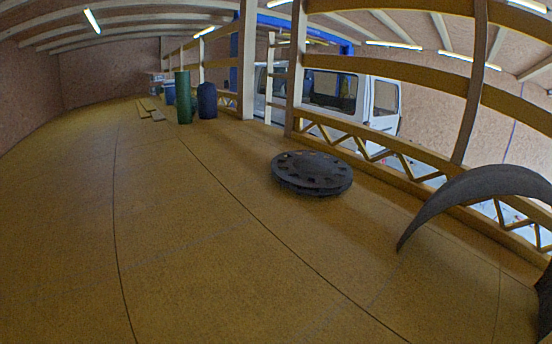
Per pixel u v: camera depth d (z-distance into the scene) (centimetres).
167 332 32.1
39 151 114.5
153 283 43.2
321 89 657.4
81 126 187.8
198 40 258.6
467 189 37.6
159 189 83.1
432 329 30.6
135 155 113.8
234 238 62.3
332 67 111.8
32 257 33.1
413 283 45.1
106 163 101.6
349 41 448.4
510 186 26.4
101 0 135.6
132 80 466.3
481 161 318.0
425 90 395.8
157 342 29.2
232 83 325.6
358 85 246.8
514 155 241.1
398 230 66.4
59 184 74.9
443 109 372.2
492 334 20.6
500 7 28.4
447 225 66.6
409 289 43.5
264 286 47.4
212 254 55.6
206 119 194.0
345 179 87.0
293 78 132.0
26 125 164.5
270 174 101.3
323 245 61.1
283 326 37.4
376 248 59.2
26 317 15.6
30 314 17.3
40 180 74.5
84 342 21.3
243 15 150.8
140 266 47.0
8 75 94.4
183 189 84.8
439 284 42.6
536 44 63.7
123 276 42.4
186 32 437.3
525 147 212.6
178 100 168.2
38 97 204.0
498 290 32.2
